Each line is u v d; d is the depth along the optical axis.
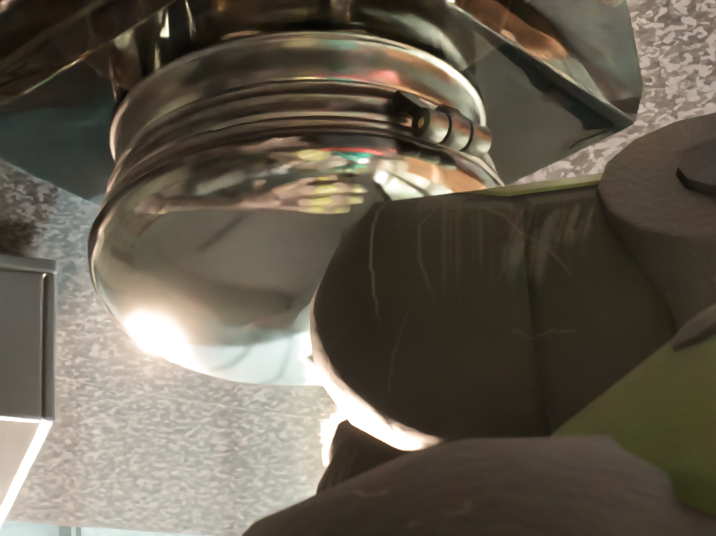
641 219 0.087
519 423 0.089
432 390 0.089
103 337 0.458
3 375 0.384
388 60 0.185
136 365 0.473
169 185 0.175
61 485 0.543
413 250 0.091
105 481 0.542
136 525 0.576
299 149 0.173
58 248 0.418
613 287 0.087
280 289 0.177
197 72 0.185
